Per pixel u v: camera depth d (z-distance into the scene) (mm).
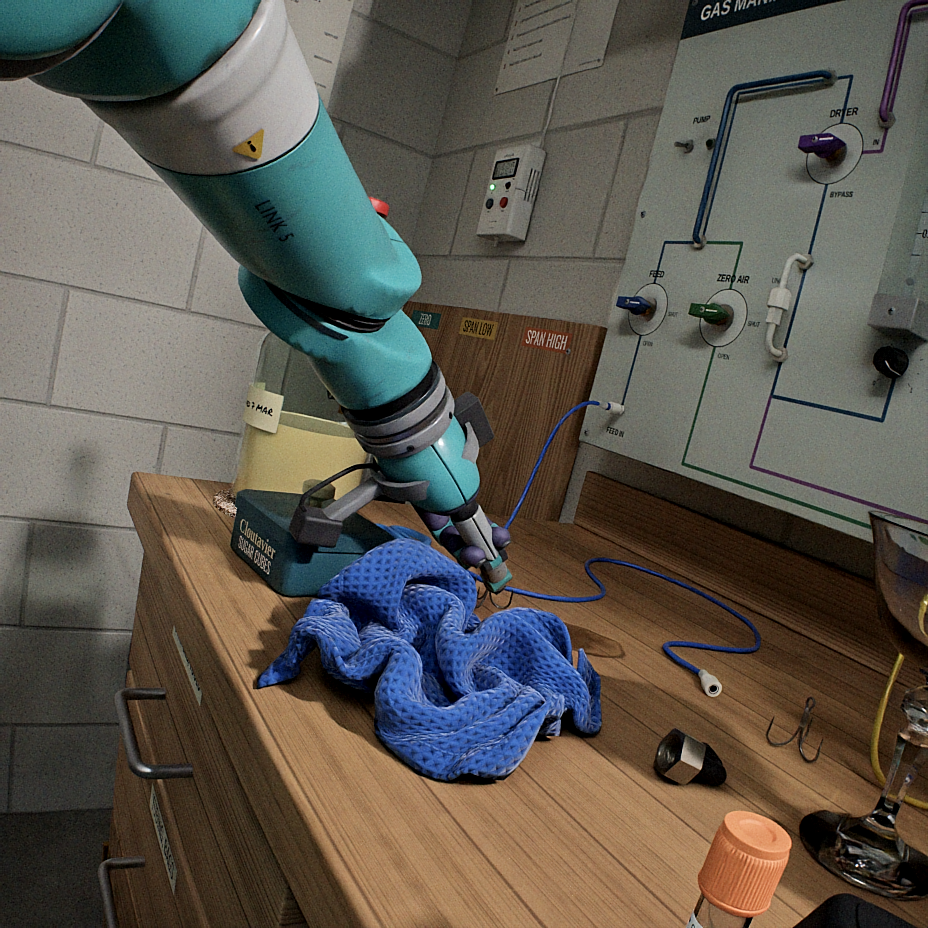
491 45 1292
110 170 1145
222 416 1359
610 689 435
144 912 547
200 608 403
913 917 264
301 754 288
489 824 273
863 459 539
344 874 227
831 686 537
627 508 872
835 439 560
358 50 1296
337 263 304
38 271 1131
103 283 1189
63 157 1102
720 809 322
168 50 163
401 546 396
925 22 513
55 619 1290
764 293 628
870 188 550
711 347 672
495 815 280
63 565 1275
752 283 640
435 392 400
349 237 299
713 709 440
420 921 214
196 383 1318
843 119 573
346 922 218
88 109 1100
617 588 676
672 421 703
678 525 805
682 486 827
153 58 163
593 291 988
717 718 428
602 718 392
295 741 296
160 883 504
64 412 1211
